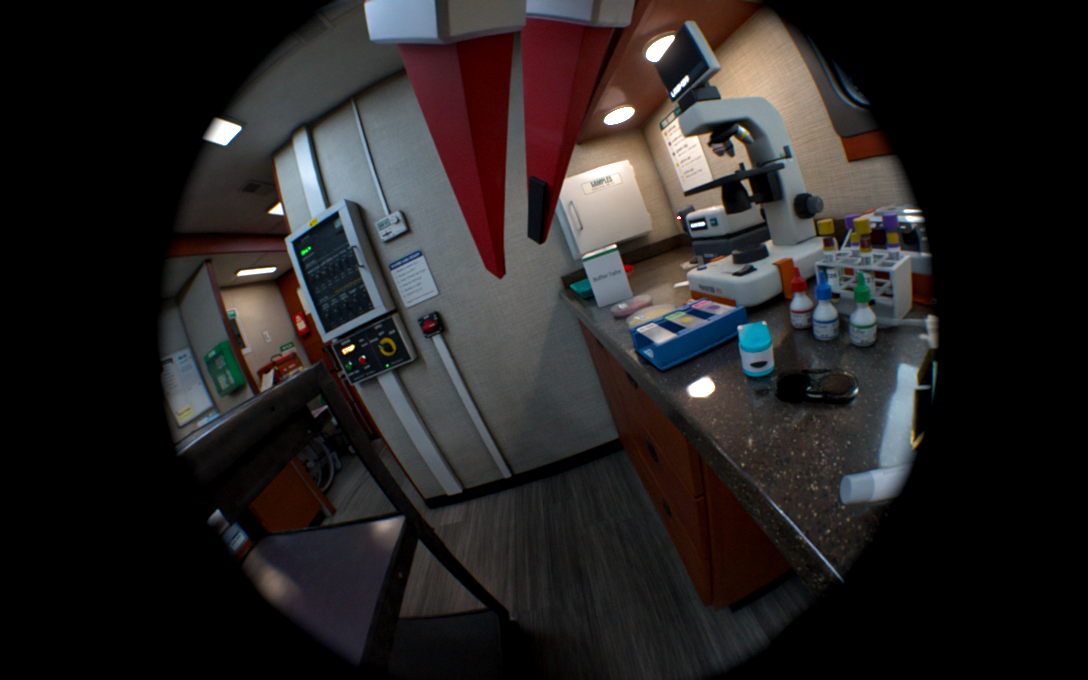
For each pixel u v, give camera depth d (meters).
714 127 0.390
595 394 1.422
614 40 0.510
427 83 0.050
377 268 1.200
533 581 0.922
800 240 0.414
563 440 1.467
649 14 0.381
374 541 0.501
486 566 1.047
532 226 0.125
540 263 1.274
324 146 1.073
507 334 1.331
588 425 1.457
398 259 1.222
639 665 0.500
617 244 1.272
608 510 1.155
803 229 0.410
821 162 0.449
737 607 0.531
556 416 1.434
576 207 1.126
